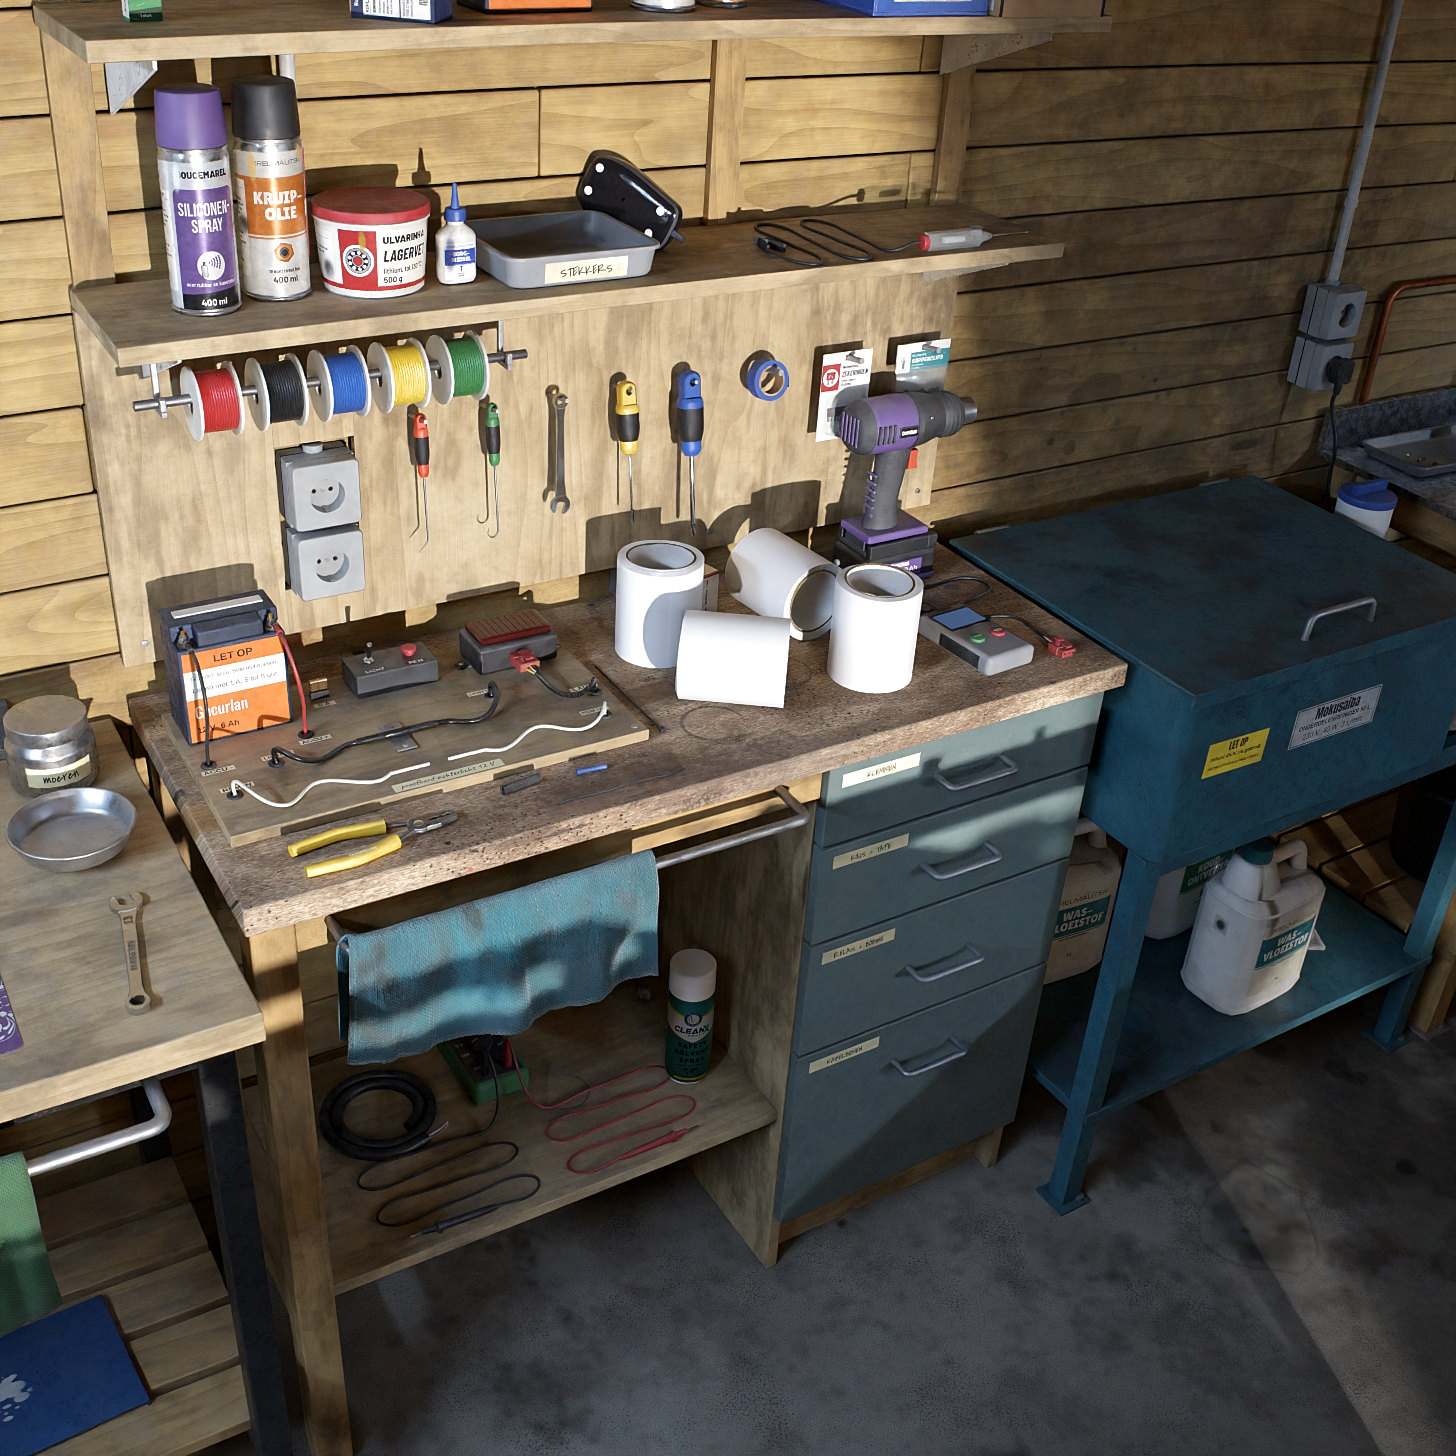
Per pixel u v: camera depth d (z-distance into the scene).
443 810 1.634
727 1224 2.349
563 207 1.791
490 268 1.641
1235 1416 2.111
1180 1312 2.255
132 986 1.398
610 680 1.876
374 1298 2.196
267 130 1.459
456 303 1.567
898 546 2.106
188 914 1.498
